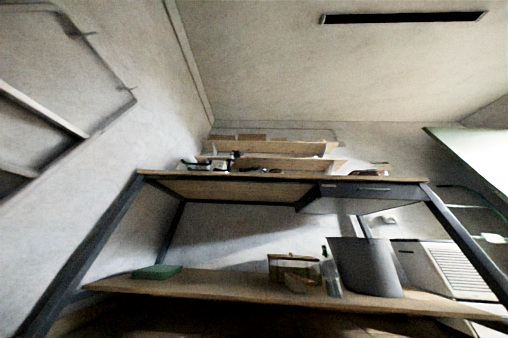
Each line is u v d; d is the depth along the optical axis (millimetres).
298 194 1098
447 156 1734
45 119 511
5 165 387
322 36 1350
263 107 2100
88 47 625
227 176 848
